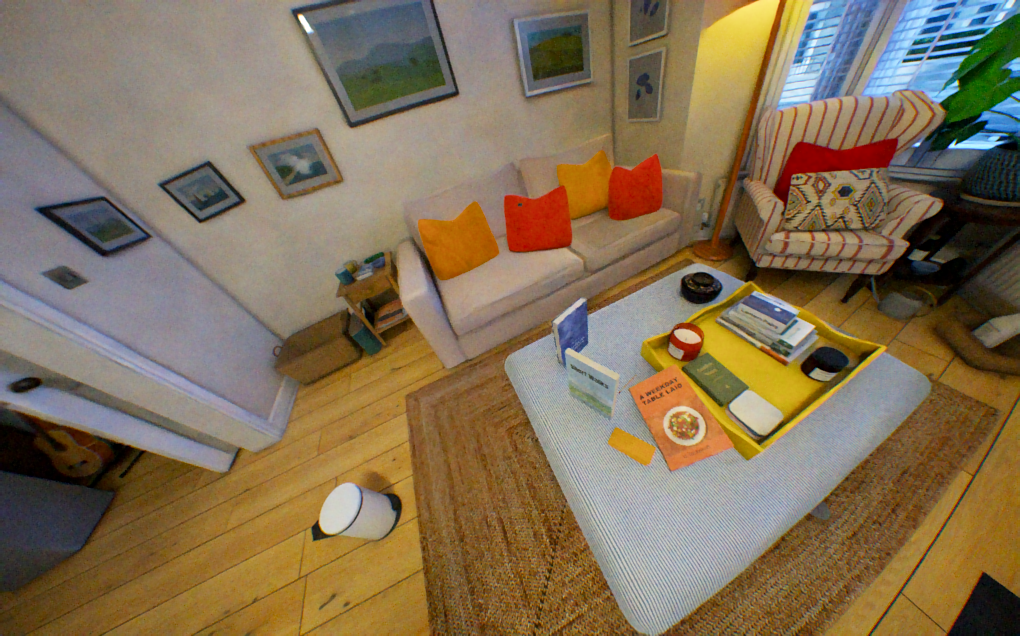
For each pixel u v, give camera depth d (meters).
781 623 0.572
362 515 0.840
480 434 1.224
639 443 0.583
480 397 1.382
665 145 1.748
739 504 0.477
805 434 0.534
